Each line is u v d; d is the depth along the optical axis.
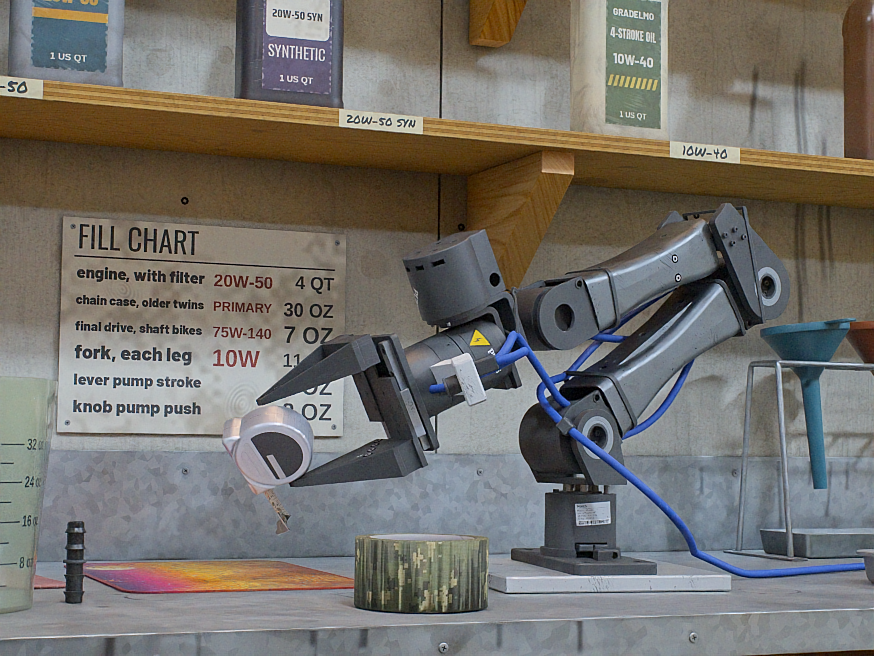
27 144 1.631
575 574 1.366
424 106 1.804
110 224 1.655
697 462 1.909
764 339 1.860
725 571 1.607
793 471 1.961
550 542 1.448
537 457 1.452
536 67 1.863
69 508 1.621
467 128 1.594
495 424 1.817
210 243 1.695
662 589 1.375
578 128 1.723
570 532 1.435
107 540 1.634
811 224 2.001
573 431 1.409
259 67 1.559
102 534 1.632
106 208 1.659
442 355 1.358
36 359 1.622
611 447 1.439
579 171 1.776
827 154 2.016
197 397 1.680
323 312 1.739
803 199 1.958
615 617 1.179
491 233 1.750
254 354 1.707
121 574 1.456
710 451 1.925
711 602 1.295
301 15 1.576
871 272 2.032
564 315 1.444
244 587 1.348
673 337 1.510
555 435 1.425
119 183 1.665
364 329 1.761
